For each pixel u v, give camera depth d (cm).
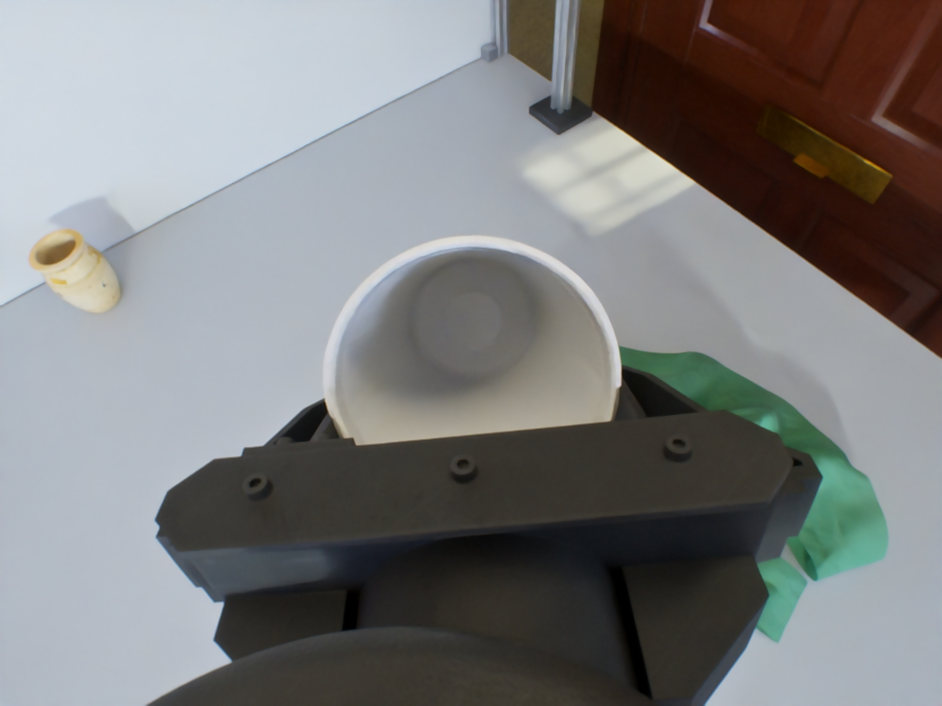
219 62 63.0
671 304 60.9
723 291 61.4
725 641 10.8
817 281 61.4
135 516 52.2
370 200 71.1
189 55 60.6
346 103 76.5
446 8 76.0
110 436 56.5
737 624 11.0
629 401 14.8
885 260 102.2
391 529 9.7
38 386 59.9
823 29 88.5
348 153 75.8
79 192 63.0
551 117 75.5
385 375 20.1
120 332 62.9
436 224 68.5
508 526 9.6
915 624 44.2
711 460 10.1
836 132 95.6
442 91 81.5
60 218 63.6
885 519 48.4
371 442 17.1
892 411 53.4
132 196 67.1
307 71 70.1
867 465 50.9
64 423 57.5
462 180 72.0
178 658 45.9
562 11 65.5
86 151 60.7
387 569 11.6
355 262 66.2
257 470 11.1
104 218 66.7
